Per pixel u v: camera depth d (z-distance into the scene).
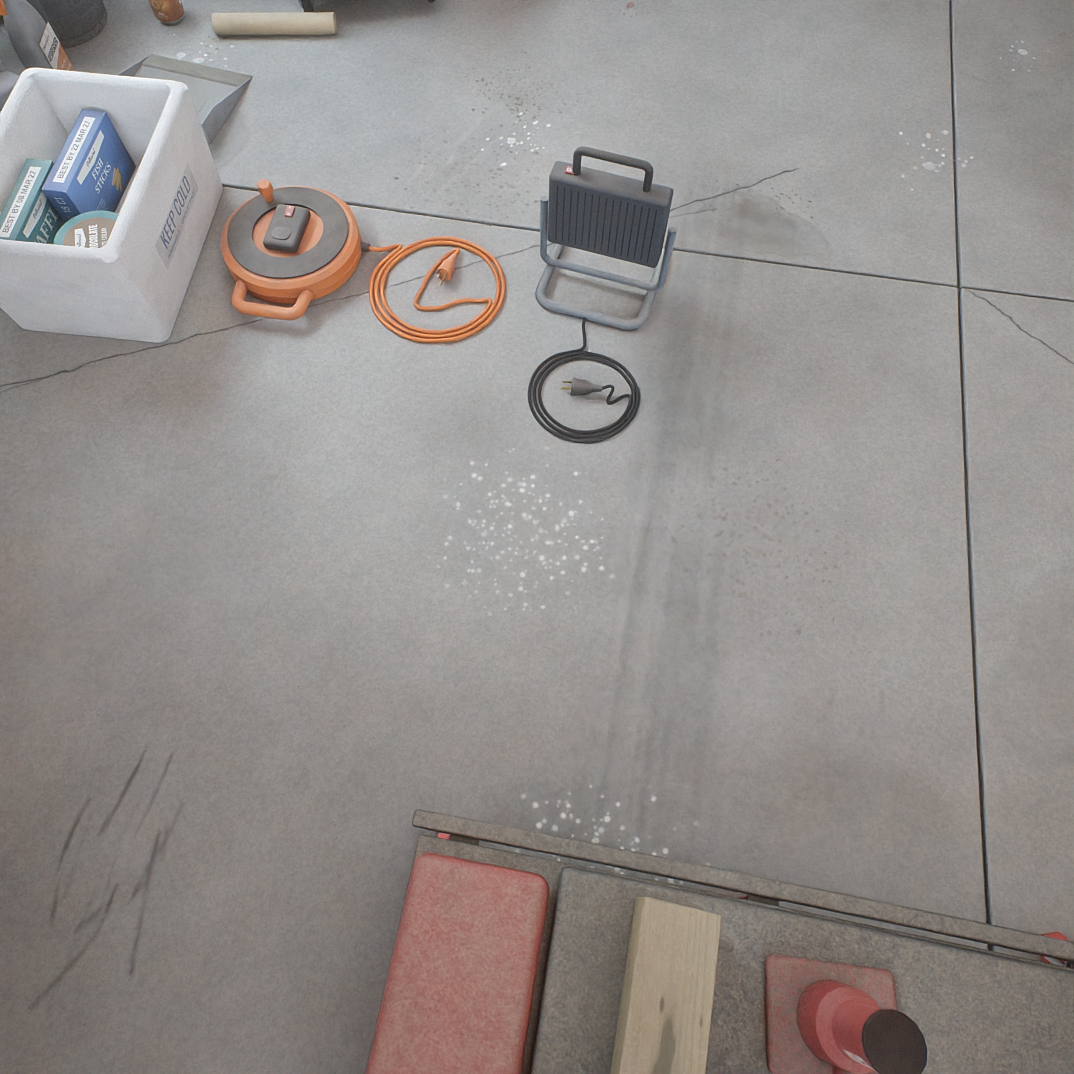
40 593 1.301
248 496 1.373
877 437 1.420
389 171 1.687
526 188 1.667
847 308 1.538
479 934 0.986
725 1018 0.965
